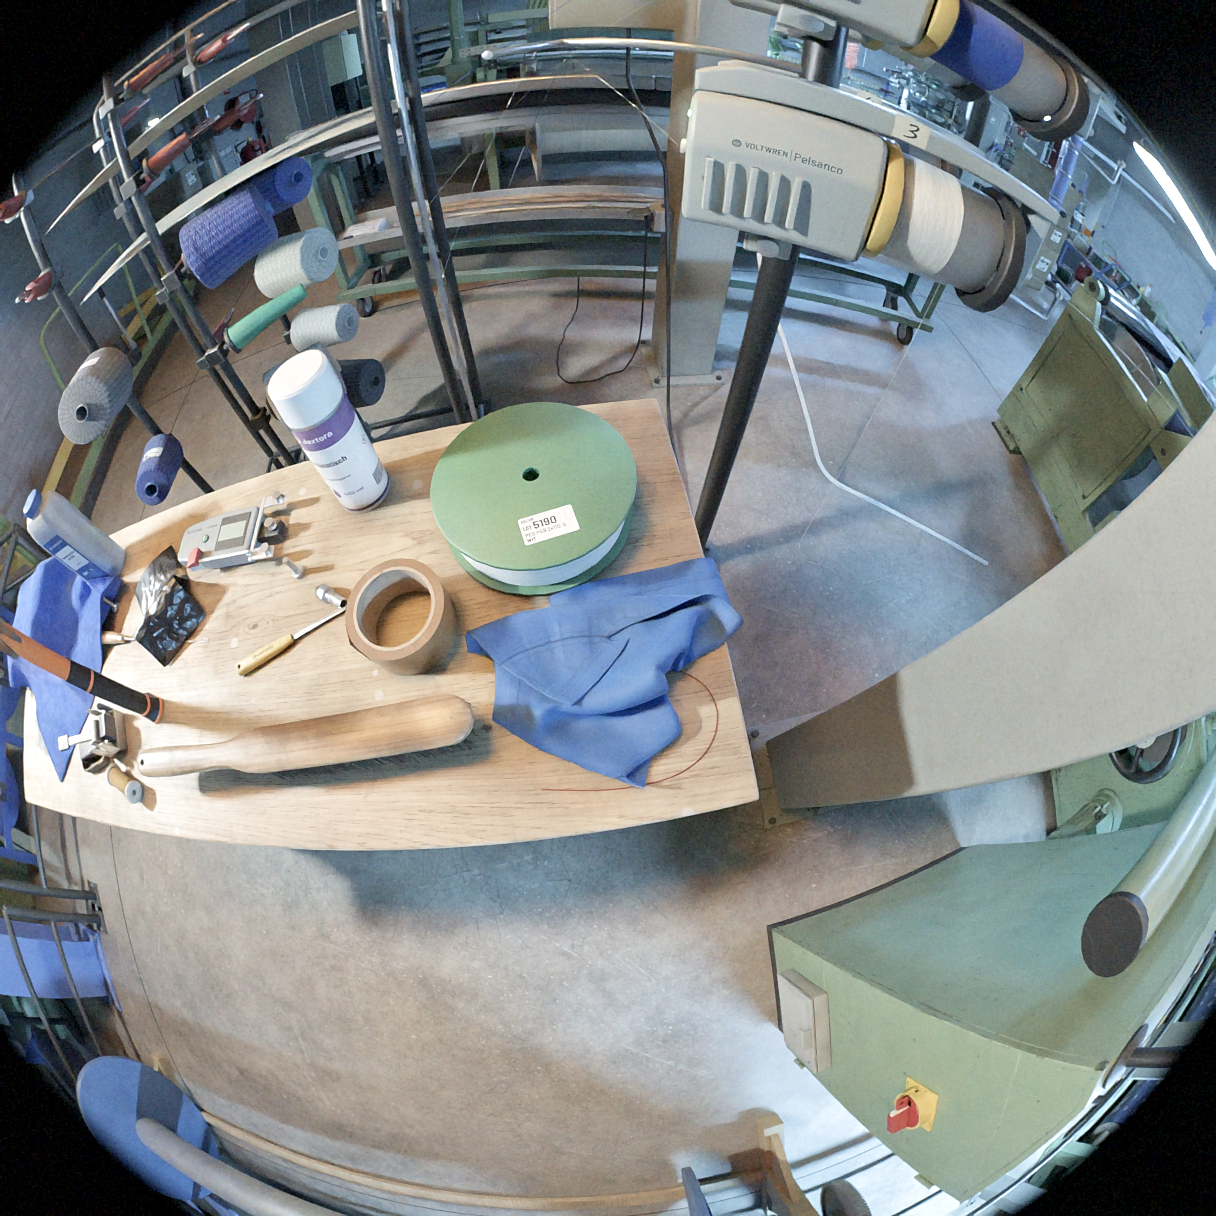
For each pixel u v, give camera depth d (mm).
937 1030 339
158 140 1146
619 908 1081
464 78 1781
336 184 1342
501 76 1505
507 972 1011
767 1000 969
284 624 493
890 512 1439
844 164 271
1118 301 776
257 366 1818
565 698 441
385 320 1868
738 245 1790
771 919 1058
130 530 550
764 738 1219
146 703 423
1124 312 801
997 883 682
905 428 1638
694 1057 909
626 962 1026
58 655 279
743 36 492
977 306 347
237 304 2108
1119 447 1000
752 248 427
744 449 1565
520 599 503
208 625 492
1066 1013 186
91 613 494
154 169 261
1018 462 1620
